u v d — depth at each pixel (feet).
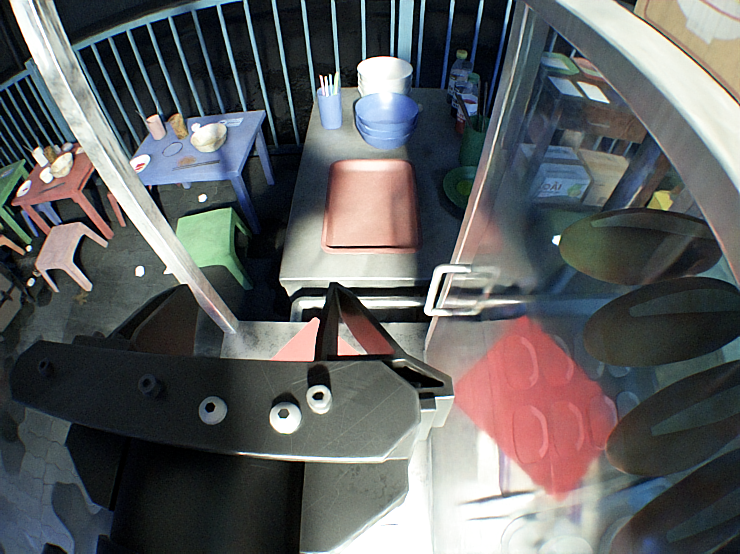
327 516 0.241
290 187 6.322
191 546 0.177
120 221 5.853
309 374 0.224
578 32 0.331
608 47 0.281
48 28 0.485
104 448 0.264
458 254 1.161
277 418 0.196
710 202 0.185
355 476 0.267
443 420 0.359
